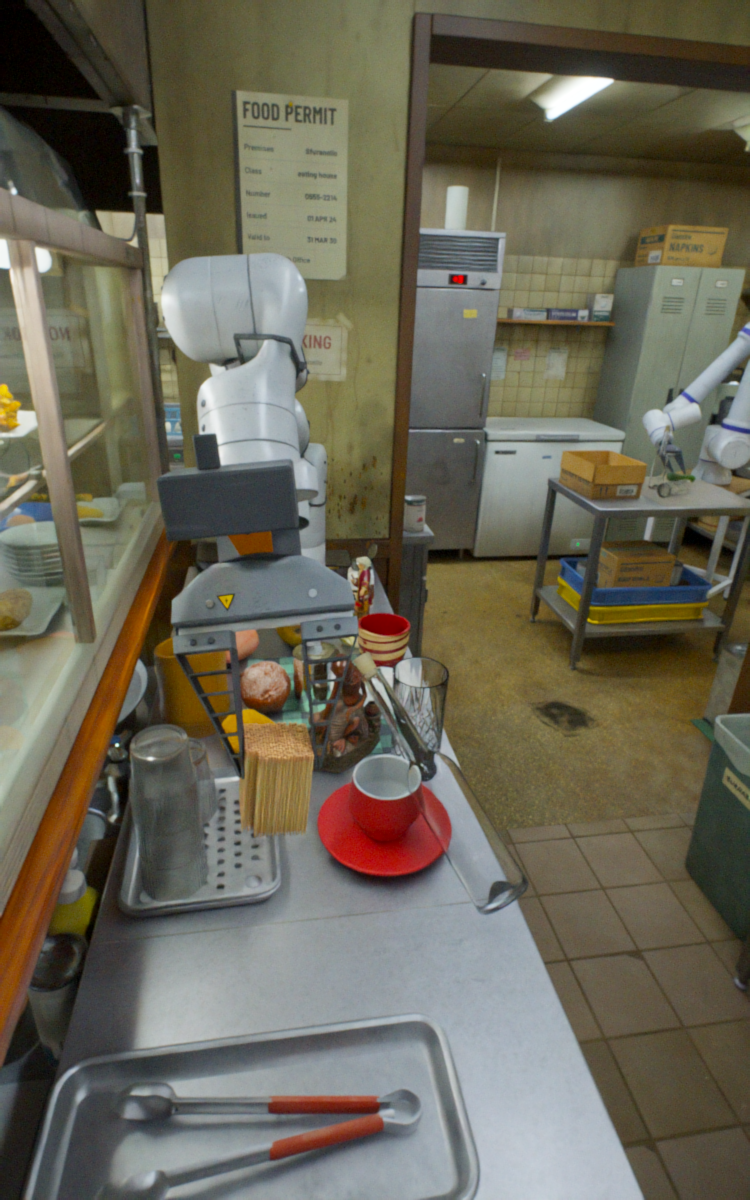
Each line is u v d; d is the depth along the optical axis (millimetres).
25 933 431
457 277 3496
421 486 3949
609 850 2020
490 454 3964
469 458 3923
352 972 604
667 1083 1413
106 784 959
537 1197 456
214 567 439
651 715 2705
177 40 1117
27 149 628
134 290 1052
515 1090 518
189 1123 489
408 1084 518
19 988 404
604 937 1738
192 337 466
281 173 1217
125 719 1343
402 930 647
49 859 488
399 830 715
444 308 3553
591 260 4201
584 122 3280
